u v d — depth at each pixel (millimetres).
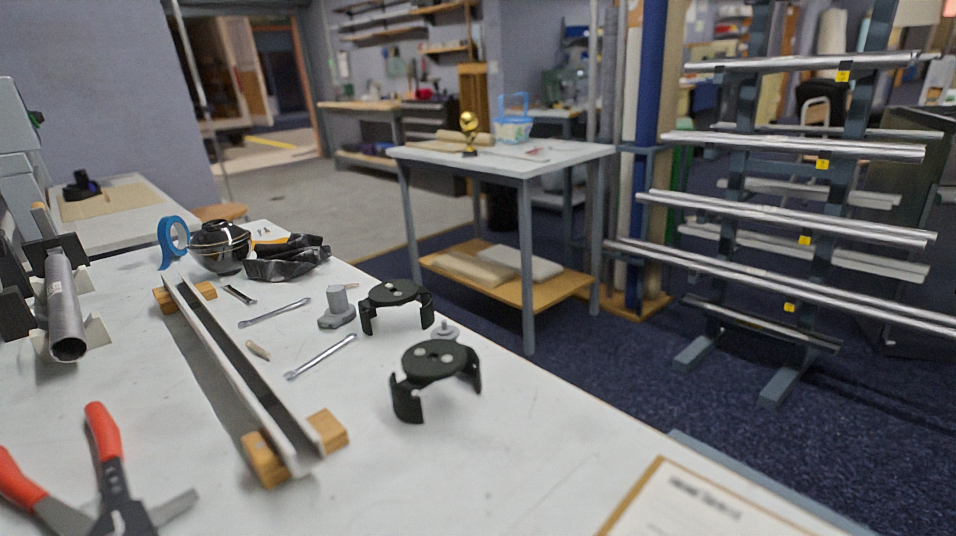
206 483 452
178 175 2508
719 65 1512
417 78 5266
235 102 8806
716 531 368
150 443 507
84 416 556
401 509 411
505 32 3700
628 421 490
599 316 2457
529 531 383
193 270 962
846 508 1370
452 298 2755
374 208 4634
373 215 4416
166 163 2458
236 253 891
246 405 509
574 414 504
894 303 1474
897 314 1414
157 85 2347
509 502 410
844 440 1599
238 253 895
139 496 443
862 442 1587
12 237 1419
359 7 5817
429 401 540
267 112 8236
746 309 2423
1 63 1981
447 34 4807
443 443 479
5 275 856
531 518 394
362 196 5102
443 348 536
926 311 1421
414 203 4704
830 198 1628
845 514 1353
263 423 458
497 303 2662
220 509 423
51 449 509
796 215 1588
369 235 3895
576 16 4148
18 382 631
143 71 2296
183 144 2485
